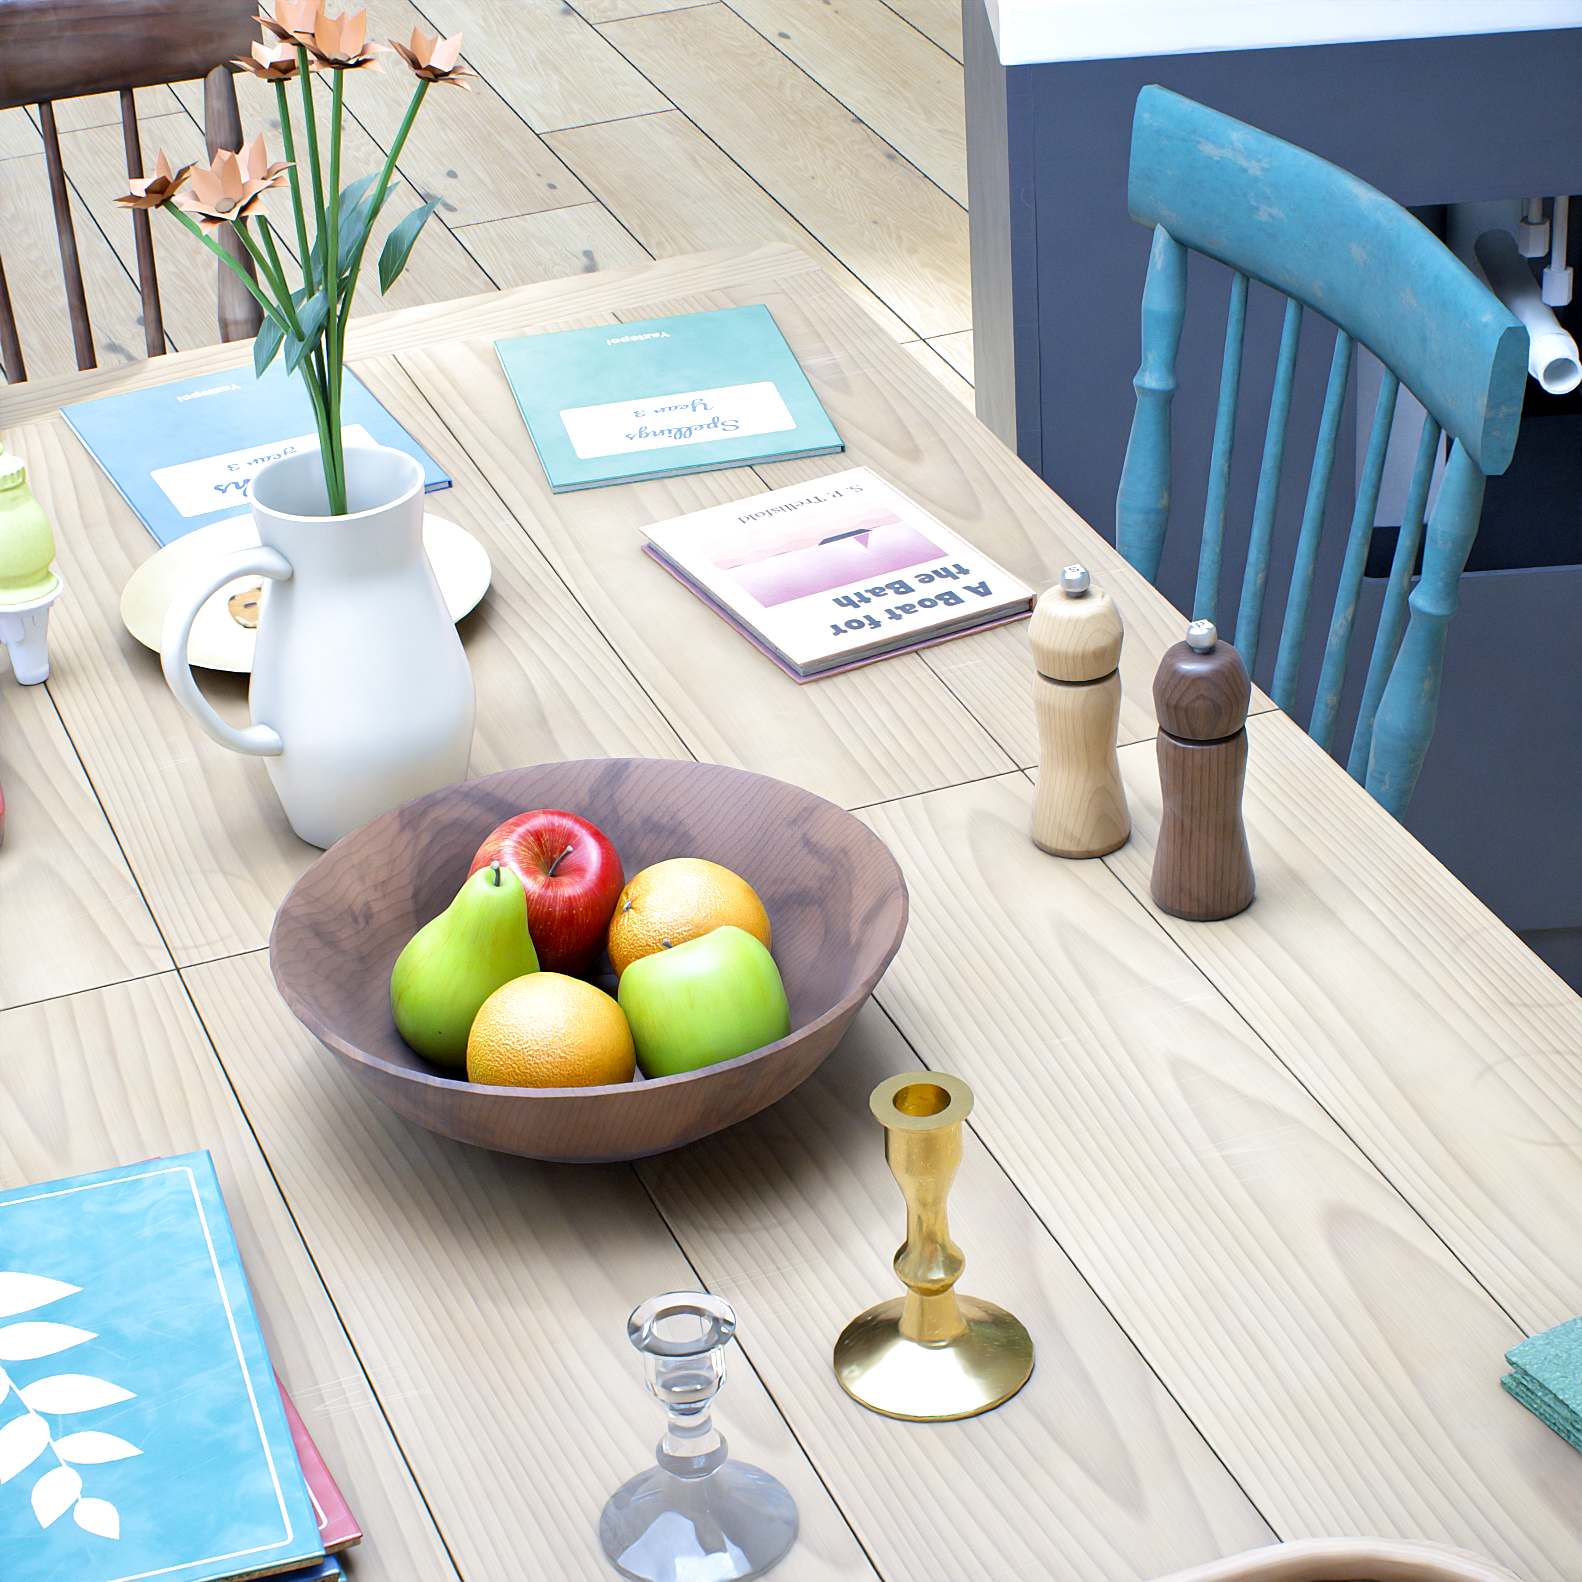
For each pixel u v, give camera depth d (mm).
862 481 2385
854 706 2174
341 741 2016
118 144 5139
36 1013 1950
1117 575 2292
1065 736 1994
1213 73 2824
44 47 2876
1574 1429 1605
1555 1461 1601
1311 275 2435
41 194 5000
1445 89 2838
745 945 1800
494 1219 1782
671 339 2604
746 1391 1667
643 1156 1800
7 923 2025
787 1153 1814
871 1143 1818
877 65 5244
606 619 2279
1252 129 2478
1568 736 3101
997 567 2278
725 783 1934
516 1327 1713
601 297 2685
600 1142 1741
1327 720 2480
